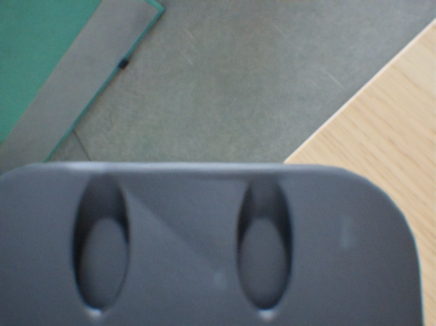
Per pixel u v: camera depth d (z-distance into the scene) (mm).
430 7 959
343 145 313
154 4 1363
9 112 1354
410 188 284
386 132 297
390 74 300
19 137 1468
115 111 1502
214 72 1278
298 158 331
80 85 1448
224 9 1284
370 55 1022
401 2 996
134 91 1460
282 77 1148
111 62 1451
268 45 1184
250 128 1186
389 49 999
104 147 1513
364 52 1031
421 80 288
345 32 1064
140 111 1433
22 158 1564
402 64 296
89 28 1282
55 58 1295
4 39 1142
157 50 1421
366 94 308
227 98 1241
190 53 1339
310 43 1114
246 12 1238
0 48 1156
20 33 1156
